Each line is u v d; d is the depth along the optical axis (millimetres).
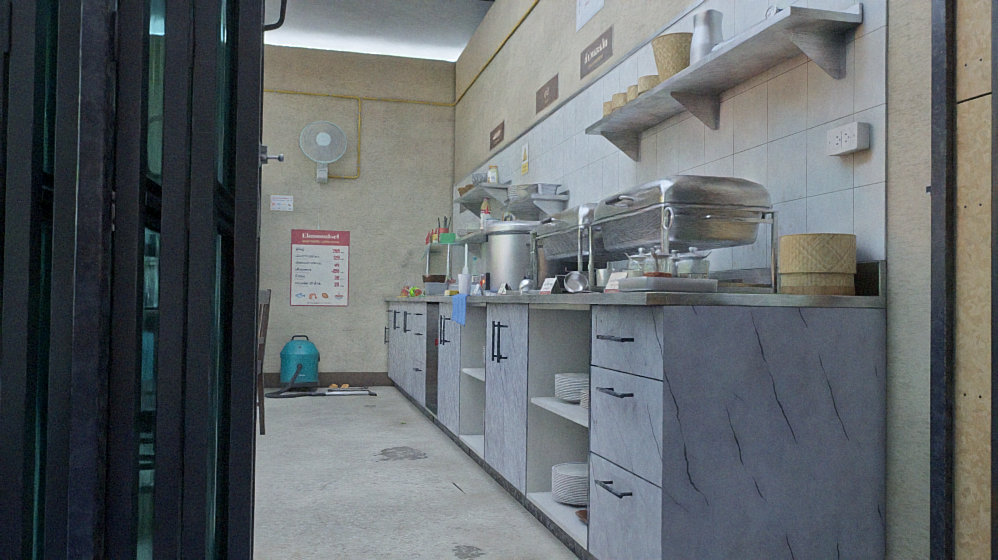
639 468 1930
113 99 1397
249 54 1446
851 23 2064
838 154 2111
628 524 1987
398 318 6734
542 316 2902
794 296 1904
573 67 4308
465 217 7044
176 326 1408
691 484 1827
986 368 1681
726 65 2440
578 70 4229
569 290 2468
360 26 7032
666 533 1809
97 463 1336
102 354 1355
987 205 1686
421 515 2978
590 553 2403
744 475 1861
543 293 2657
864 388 1948
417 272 7551
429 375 5224
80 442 1320
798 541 1894
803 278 1977
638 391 1944
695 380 1833
